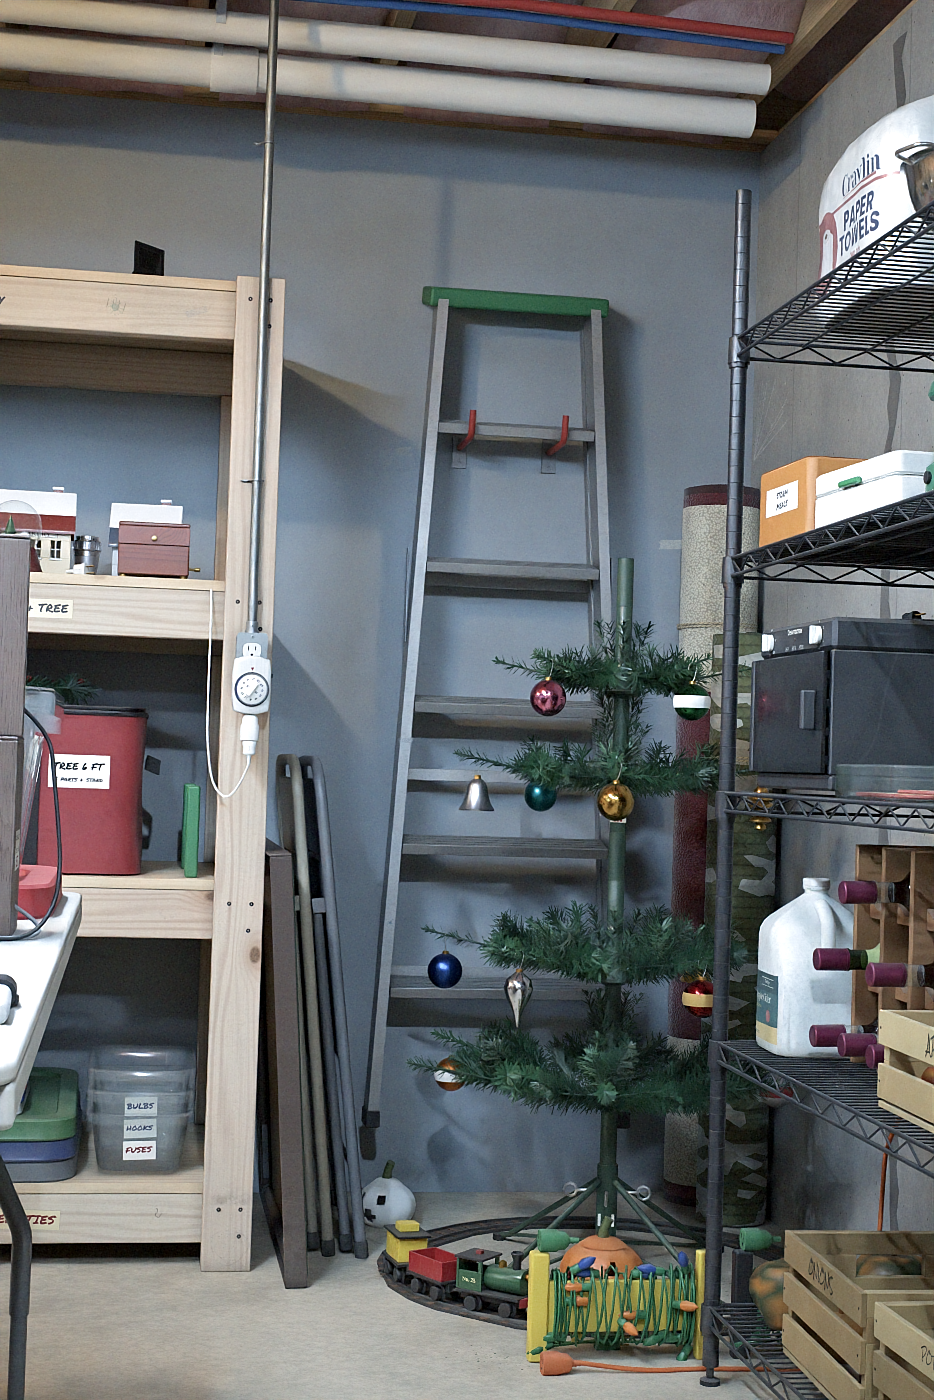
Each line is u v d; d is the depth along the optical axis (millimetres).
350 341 4322
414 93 3912
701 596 4267
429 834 4321
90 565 3650
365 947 4292
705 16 3957
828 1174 3803
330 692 4295
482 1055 3541
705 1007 3359
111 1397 2862
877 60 3768
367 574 4314
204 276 4275
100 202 4244
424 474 4186
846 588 3826
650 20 3744
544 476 4383
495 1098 4329
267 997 4169
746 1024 4064
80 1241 3574
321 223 4319
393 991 4113
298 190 4313
